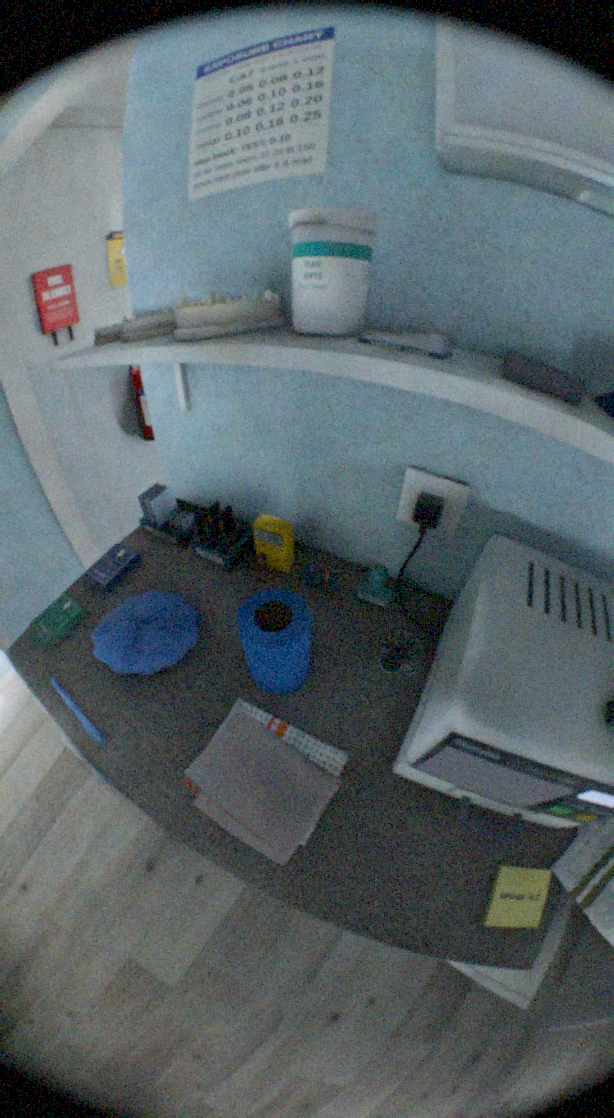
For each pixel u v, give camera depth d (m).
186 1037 0.333
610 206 0.087
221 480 0.608
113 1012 0.337
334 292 0.219
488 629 0.267
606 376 0.224
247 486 0.587
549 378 0.173
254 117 0.133
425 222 0.204
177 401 0.521
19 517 1.124
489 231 0.184
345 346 0.215
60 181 0.408
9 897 0.551
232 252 0.299
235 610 0.507
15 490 1.061
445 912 0.234
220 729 0.378
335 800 0.331
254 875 0.268
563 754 0.189
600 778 0.174
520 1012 0.354
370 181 0.186
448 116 0.076
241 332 0.277
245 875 0.267
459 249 0.213
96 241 0.767
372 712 0.406
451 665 0.293
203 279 0.340
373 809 0.323
